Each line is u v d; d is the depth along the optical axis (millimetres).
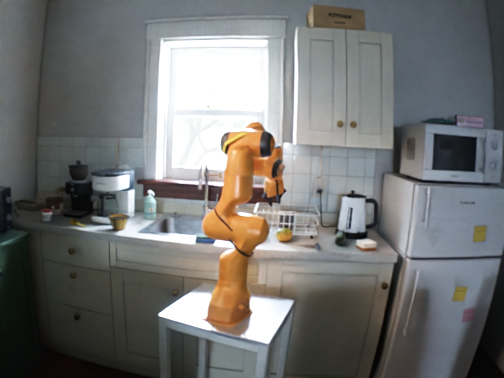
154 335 1793
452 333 1389
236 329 1199
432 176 1431
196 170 2372
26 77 2301
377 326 1545
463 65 1864
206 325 1225
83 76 2382
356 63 1677
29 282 1806
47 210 1916
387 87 1653
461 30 1844
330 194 2101
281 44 2078
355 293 1568
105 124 2369
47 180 2490
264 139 1341
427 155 1431
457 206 1363
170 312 1316
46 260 1890
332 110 1728
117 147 2338
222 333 1177
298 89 1747
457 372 1385
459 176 1401
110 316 1830
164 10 2234
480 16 1799
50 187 2488
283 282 1635
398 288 1508
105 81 2349
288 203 2156
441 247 1389
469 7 1812
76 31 2374
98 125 2380
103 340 1855
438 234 1390
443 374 1403
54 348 2025
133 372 1913
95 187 1934
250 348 1135
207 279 1706
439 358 1407
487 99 1842
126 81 2319
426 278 1411
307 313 1621
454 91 1894
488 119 1850
